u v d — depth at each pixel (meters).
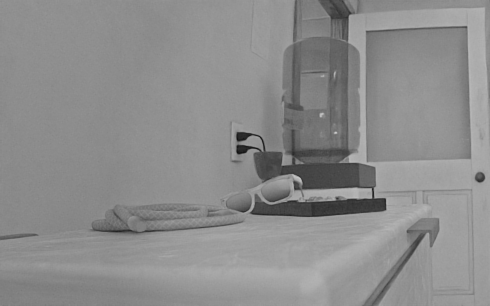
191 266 0.214
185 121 0.891
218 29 1.011
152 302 0.202
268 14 1.323
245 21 1.163
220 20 1.016
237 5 1.102
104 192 0.629
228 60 1.081
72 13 0.511
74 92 0.542
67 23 0.504
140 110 0.725
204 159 0.981
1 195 0.405
